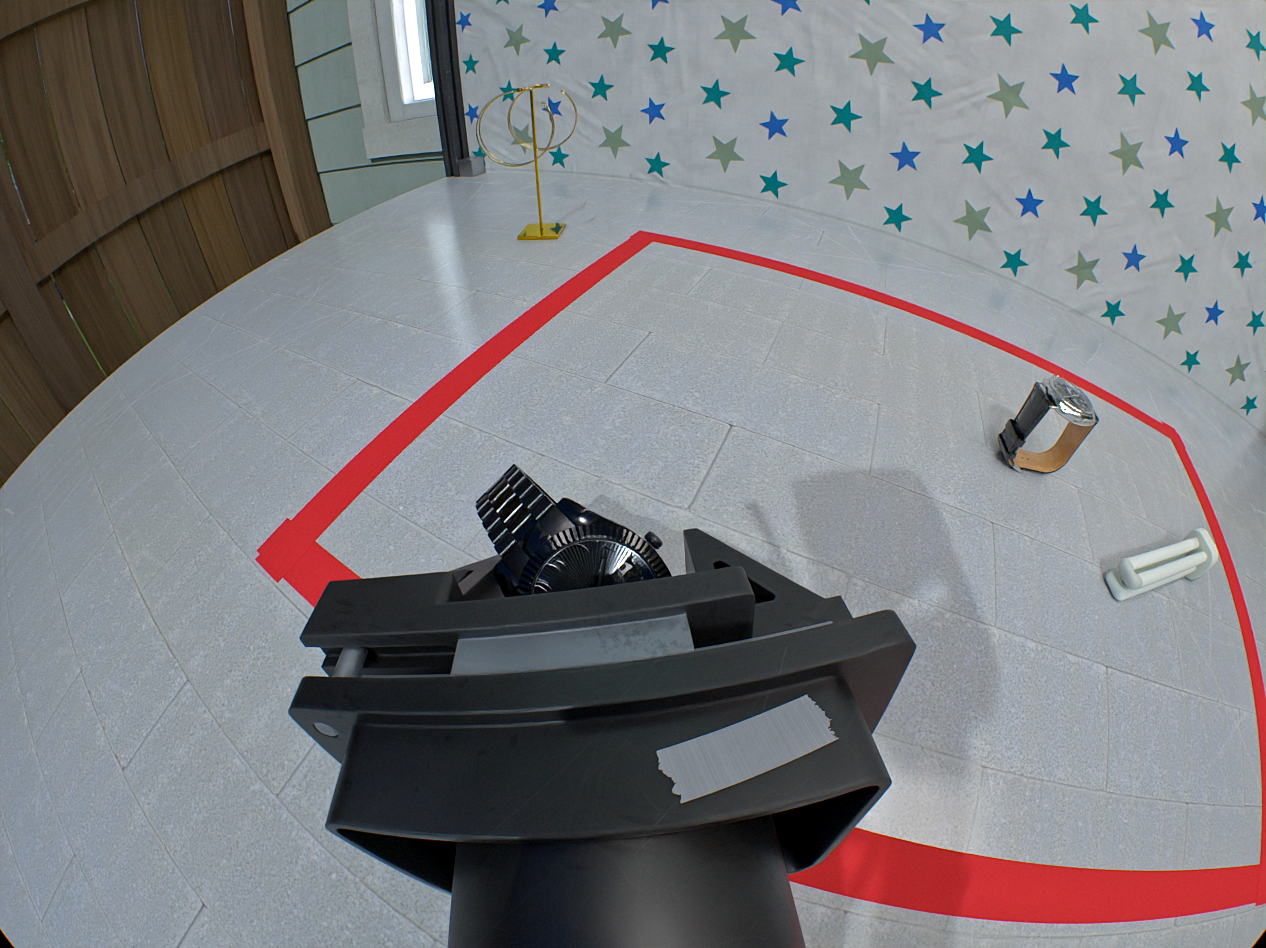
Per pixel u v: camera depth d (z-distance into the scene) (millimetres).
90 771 105
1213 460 287
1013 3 268
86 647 153
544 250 493
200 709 152
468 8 563
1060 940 76
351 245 556
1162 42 165
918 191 522
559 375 329
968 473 269
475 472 265
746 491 258
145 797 111
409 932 106
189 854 101
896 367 349
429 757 56
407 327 381
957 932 97
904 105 449
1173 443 303
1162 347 420
